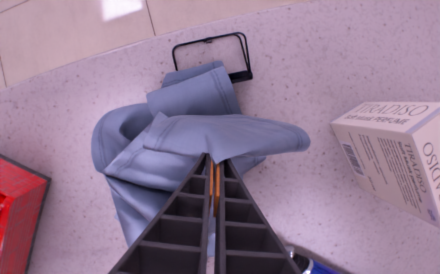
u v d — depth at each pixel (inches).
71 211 9.47
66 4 42.31
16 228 7.58
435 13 9.73
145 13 43.45
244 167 9.29
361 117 8.36
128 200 8.13
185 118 6.44
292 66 9.54
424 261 10.72
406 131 5.89
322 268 9.50
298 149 6.89
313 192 10.00
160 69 9.26
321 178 9.97
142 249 3.66
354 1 9.48
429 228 10.57
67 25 42.68
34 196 8.27
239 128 6.41
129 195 8.15
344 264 10.38
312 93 9.67
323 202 10.07
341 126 8.98
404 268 10.65
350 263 10.40
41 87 9.01
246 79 9.12
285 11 9.35
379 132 6.95
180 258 3.72
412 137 5.73
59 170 9.32
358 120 8.28
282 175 9.86
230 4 44.24
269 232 4.12
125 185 8.37
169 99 8.34
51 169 9.29
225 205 4.66
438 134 5.76
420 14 9.69
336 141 9.89
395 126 6.45
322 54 9.57
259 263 3.75
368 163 8.40
